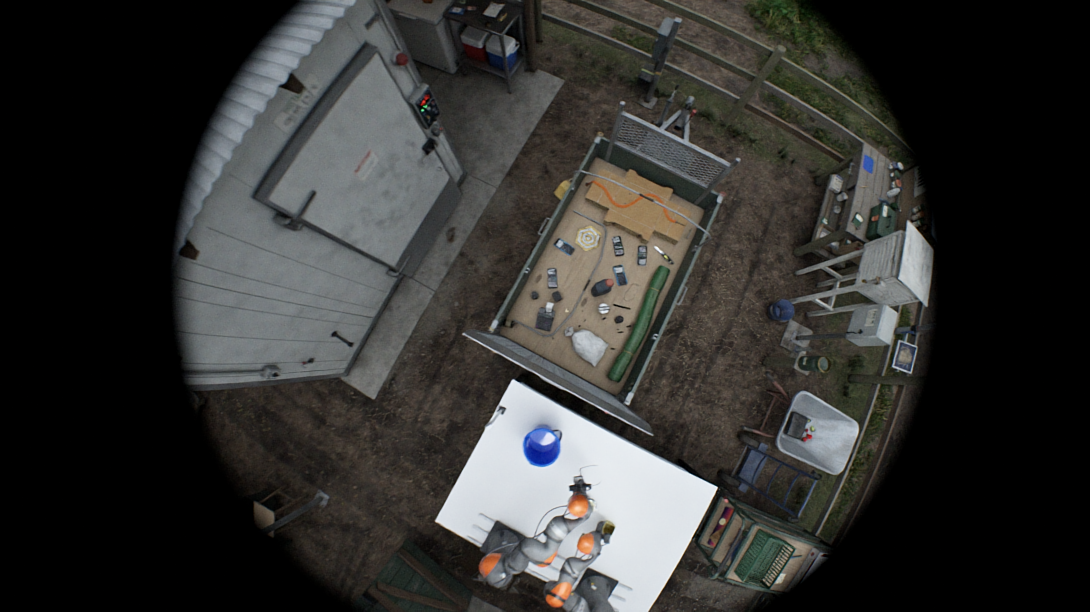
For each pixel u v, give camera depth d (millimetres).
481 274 3611
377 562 3060
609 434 2618
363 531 3120
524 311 3000
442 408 3362
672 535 2474
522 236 3688
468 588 3032
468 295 3570
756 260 3660
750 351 3479
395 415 3344
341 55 1660
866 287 2453
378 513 3161
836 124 3175
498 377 3420
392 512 3165
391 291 3490
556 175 3821
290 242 1986
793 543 2305
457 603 2717
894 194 2812
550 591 1967
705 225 2911
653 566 2428
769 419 3350
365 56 1744
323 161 1838
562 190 3708
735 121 3977
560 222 3151
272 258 1903
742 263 3652
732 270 3636
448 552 3102
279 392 3363
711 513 2883
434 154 2873
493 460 2577
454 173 3540
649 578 2409
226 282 1647
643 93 3777
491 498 2524
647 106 3982
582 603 1992
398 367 3430
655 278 2960
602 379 2899
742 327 3520
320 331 2674
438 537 3125
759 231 3719
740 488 2983
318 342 2709
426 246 3554
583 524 2492
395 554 2783
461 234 3683
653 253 3103
